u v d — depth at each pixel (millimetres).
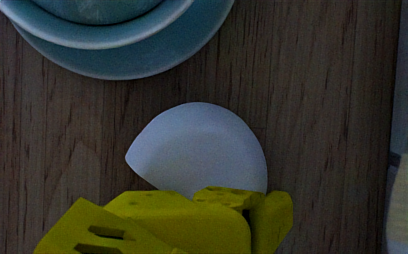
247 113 278
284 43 276
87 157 280
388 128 279
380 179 281
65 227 145
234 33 275
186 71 277
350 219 283
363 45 276
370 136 280
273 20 275
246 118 279
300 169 281
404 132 254
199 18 262
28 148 280
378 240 284
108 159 280
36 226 283
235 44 276
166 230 174
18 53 276
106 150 280
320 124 279
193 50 254
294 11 274
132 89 277
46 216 283
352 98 278
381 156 280
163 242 167
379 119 279
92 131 279
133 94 278
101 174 281
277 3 274
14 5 200
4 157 280
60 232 141
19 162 280
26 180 281
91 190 282
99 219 160
